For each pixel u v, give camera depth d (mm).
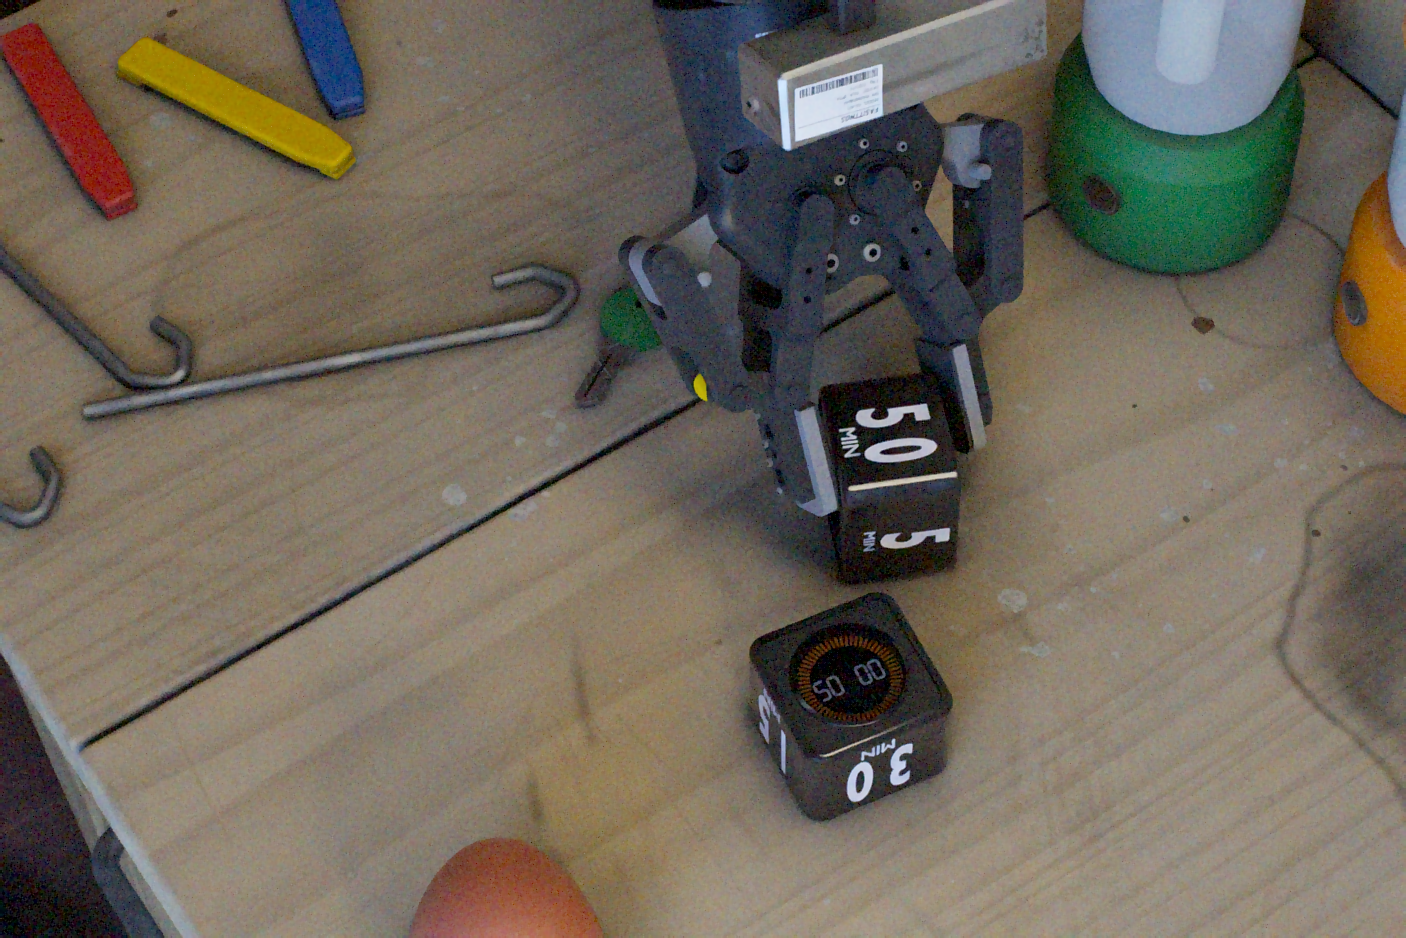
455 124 1022
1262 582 891
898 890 827
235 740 862
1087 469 920
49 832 1543
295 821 844
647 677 874
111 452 932
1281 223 985
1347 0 1011
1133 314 960
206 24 1058
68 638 887
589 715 866
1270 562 896
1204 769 849
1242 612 884
